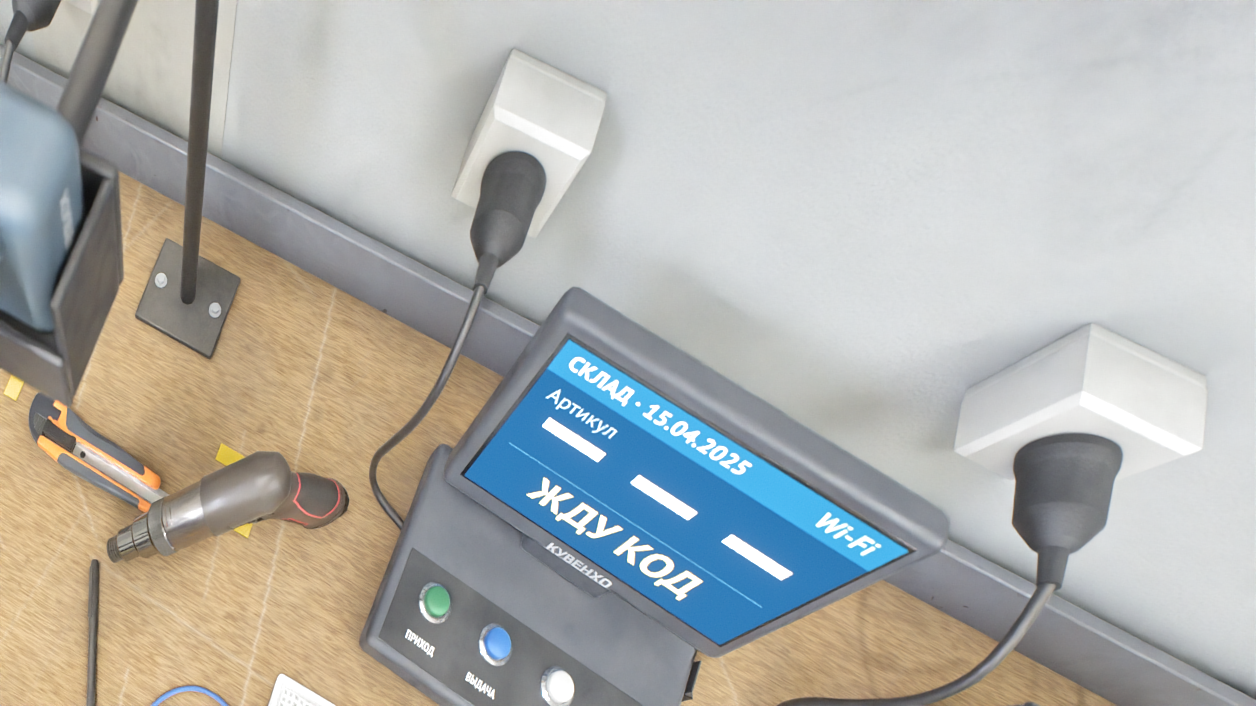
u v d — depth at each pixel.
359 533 0.675
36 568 0.674
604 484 0.520
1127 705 0.625
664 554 0.533
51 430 0.678
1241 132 0.355
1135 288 0.423
